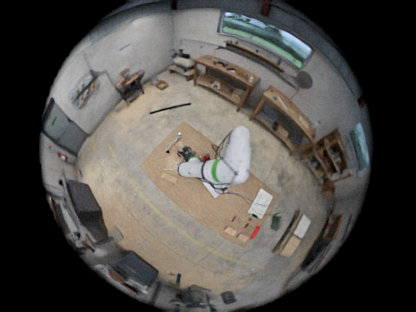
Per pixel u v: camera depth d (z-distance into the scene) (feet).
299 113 5.349
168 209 5.413
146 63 7.203
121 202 5.069
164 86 8.374
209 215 3.097
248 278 3.292
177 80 9.263
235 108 8.400
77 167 5.000
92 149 5.966
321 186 6.503
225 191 3.217
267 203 3.316
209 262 4.182
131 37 3.586
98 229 3.373
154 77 8.683
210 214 3.112
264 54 4.482
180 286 2.763
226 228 2.853
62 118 2.270
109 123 7.011
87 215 2.813
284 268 3.179
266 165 6.876
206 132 7.351
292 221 5.278
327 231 3.451
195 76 7.896
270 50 4.125
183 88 8.823
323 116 4.164
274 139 7.723
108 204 4.773
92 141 6.212
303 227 4.445
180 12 3.415
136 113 7.523
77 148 5.262
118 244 3.634
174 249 4.417
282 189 6.309
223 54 6.355
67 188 1.927
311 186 6.475
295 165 7.085
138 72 6.773
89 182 4.936
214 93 8.842
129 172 5.885
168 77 9.435
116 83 5.595
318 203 5.807
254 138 7.543
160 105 7.931
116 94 6.881
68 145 3.880
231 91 8.162
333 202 5.656
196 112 7.892
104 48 2.434
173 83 9.051
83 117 4.628
